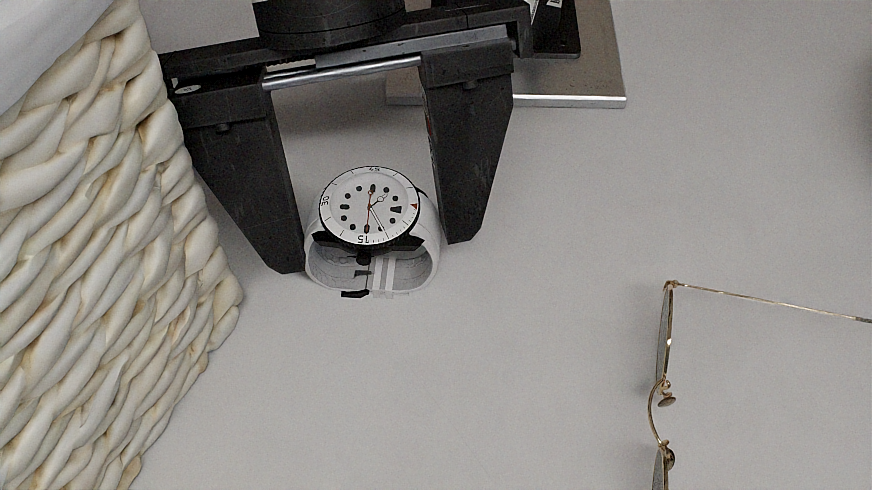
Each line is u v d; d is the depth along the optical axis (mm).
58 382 246
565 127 424
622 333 348
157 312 286
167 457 316
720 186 399
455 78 285
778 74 448
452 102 296
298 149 416
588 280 365
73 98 206
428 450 317
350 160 411
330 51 284
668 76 447
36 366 226
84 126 212
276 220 308
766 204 391
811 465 311
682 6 486
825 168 405
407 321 353
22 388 223
